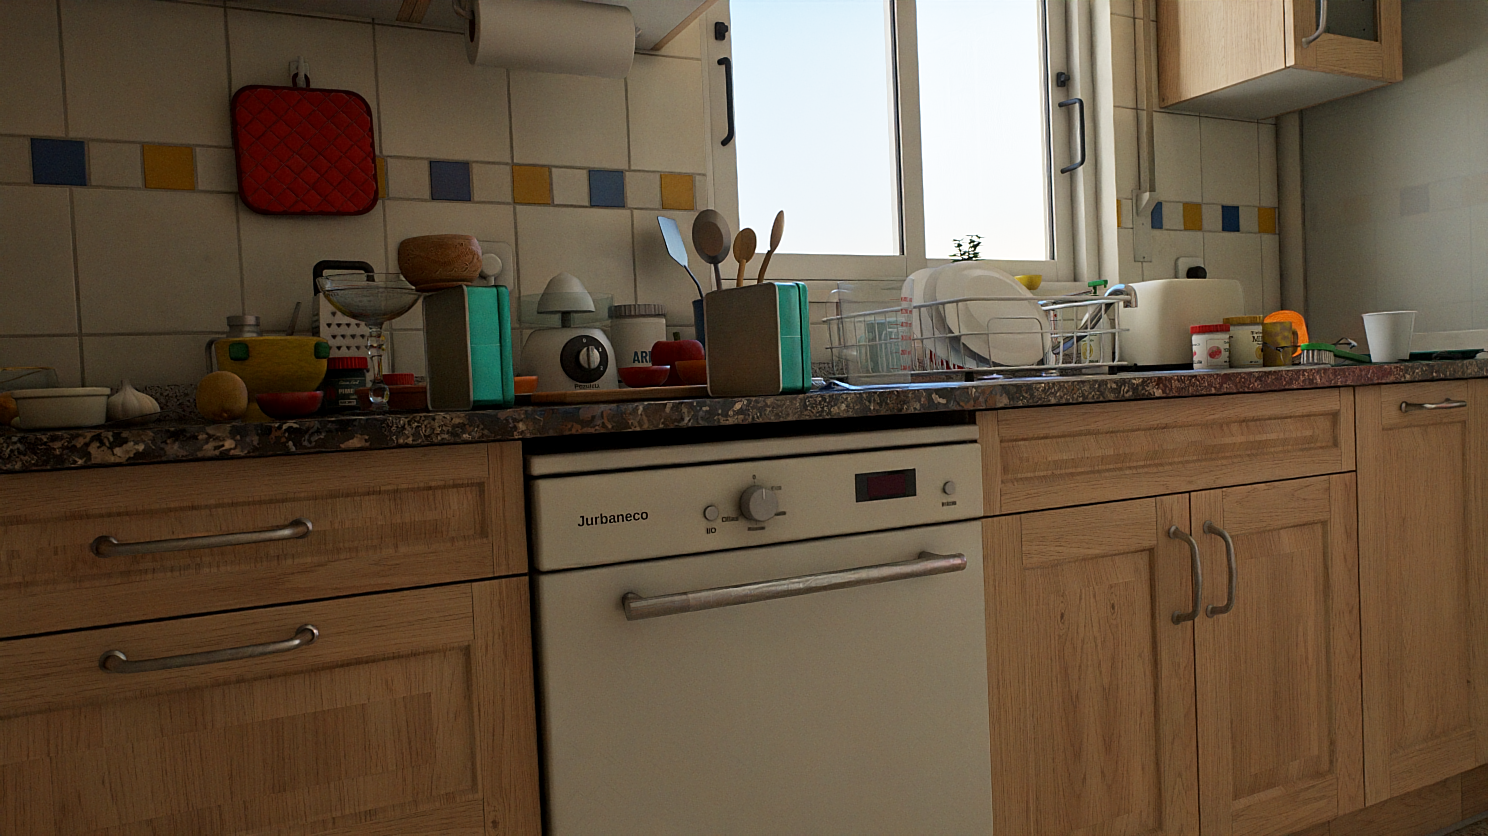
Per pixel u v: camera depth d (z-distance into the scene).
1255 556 1.590
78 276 1.388
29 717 0.886
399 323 1.576
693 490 1.136
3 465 0.838
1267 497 1.598
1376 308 2.307
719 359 1.266
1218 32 2.159
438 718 1.036
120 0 1.408
